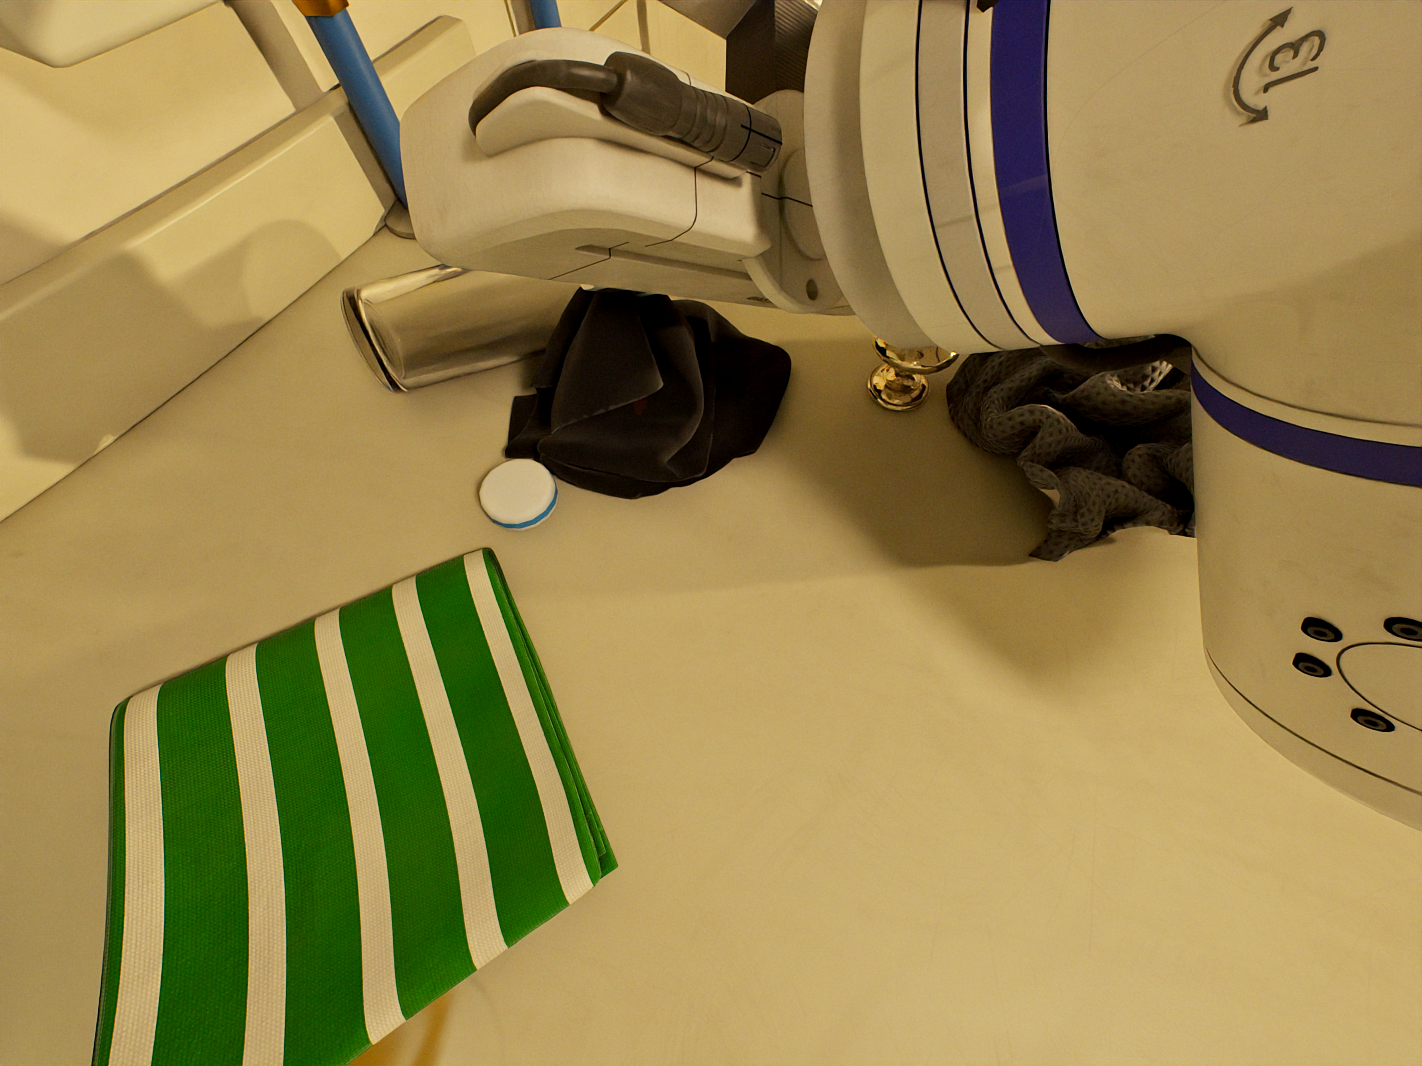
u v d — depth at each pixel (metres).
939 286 0.131
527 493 0.305
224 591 0.296
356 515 0.317
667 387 0.313
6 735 0.266
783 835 0.241
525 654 0.267
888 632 0.283
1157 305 0.116
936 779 0.251
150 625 0.288
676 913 0.228
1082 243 0.110
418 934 0.215
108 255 0.312
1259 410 0.124
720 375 0.356
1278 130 0.088
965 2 0.106
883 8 0.117
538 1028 0.213
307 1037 0.205
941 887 0.232
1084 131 0.099
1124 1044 0.212
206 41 0.336
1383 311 0.099
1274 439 0.124
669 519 0.315
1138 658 0.276
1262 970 0.223
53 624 0.289
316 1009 0.208
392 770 0.247
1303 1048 0.214
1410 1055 0.215
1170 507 0.280
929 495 0.321
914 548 0.305
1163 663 0.275
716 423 0.342
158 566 0.303
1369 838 0.243
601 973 0.220
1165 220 0.101
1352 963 0.225
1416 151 0.084
